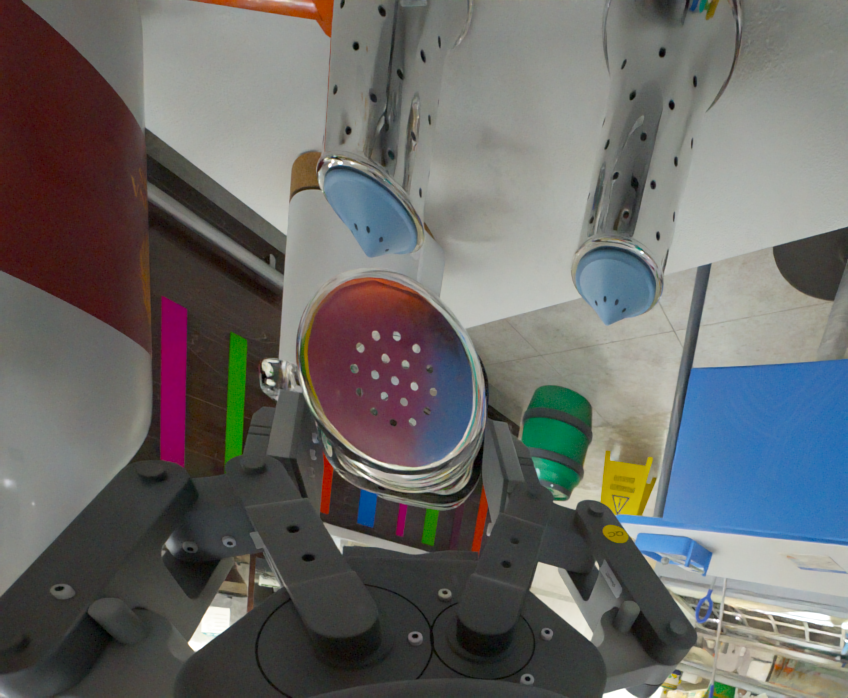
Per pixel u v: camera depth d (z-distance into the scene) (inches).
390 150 5.70
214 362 50.21
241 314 50.66
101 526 3.12
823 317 45.93
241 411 53.34
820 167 6.94
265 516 3.31
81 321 6.90
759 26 5.54
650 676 4.36
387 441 4.53
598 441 94.97
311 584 2.96
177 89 8.28
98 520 3.14
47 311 6.59
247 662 2.88
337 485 64.91
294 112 8.17
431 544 80.80
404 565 3.71
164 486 3.47
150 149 42.06
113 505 3.24
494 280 11.37
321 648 2.92
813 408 20.39
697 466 23.89
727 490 23.54
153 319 45.54
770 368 20.83
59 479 7.63
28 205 6.19
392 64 5.44
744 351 54.28
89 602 2.79
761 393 21.34
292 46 7.07
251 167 9.67
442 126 7.76
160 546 3.34
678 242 8.92
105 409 7.51
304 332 4.04
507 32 6.22
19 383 6.64
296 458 4.12
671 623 4.03
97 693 2.78
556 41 6.18
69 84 6.19
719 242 8.69
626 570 4.39
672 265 9.52
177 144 9.54
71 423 7.26
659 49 5.34
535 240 9.76
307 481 4.49
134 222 7.33
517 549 3.84
